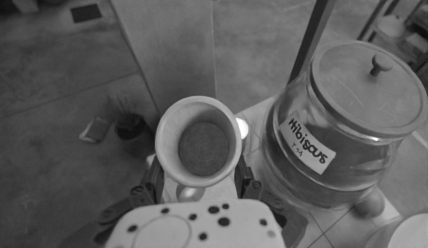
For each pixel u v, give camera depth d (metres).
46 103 1.705
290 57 2.309
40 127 1.598
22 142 1.526
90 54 2.020
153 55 0.911
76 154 1.524
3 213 1.294
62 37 2.093
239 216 0.123
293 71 0.666
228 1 2.732
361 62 0.316
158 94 1.090
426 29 2.624
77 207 1.354
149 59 0.914
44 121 1.625
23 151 1.494
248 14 2.633
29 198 1.350
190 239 0.104
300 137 0.341
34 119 1.625
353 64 0.312
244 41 2.362
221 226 0.114
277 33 2.501
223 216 0.121
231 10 2.637
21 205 1.326
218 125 0.261
